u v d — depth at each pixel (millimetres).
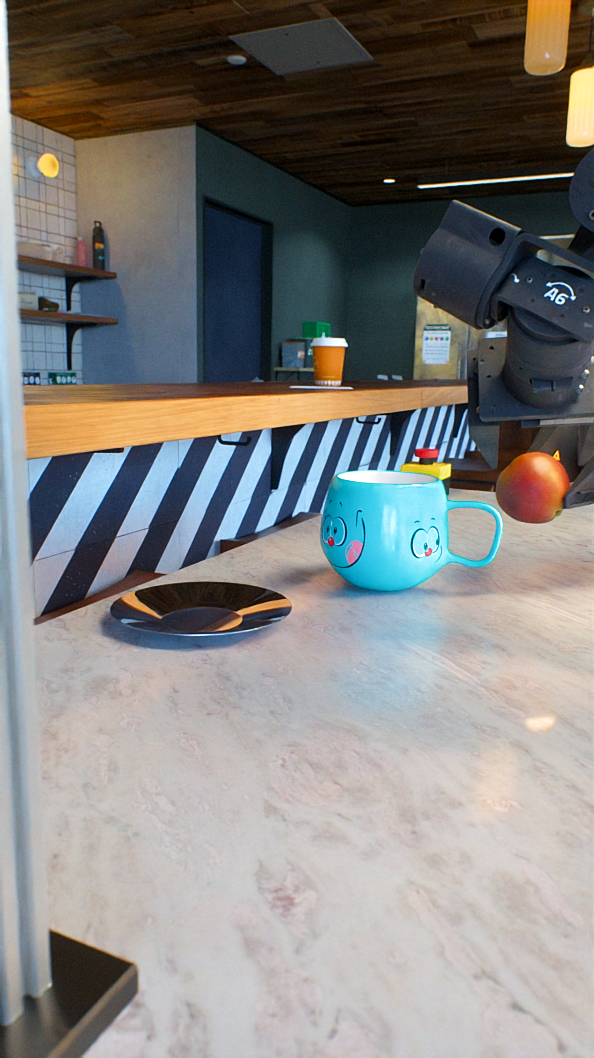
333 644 612
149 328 5041
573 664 579
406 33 3383
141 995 267
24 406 692
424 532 716
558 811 384
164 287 4944
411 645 612
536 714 493
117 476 1395
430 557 726
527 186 6104
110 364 5216
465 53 3581
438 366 6154
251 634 631
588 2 3025
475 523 1112
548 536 1032
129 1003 264
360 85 4007
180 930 298
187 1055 244
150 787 399
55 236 4965
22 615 227
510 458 3682
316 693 518
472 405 652
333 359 1765
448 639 628
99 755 431
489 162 5432
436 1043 250
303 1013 261
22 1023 240
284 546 946
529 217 6333
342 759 431
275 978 276
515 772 421
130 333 5108
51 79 4009
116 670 551
